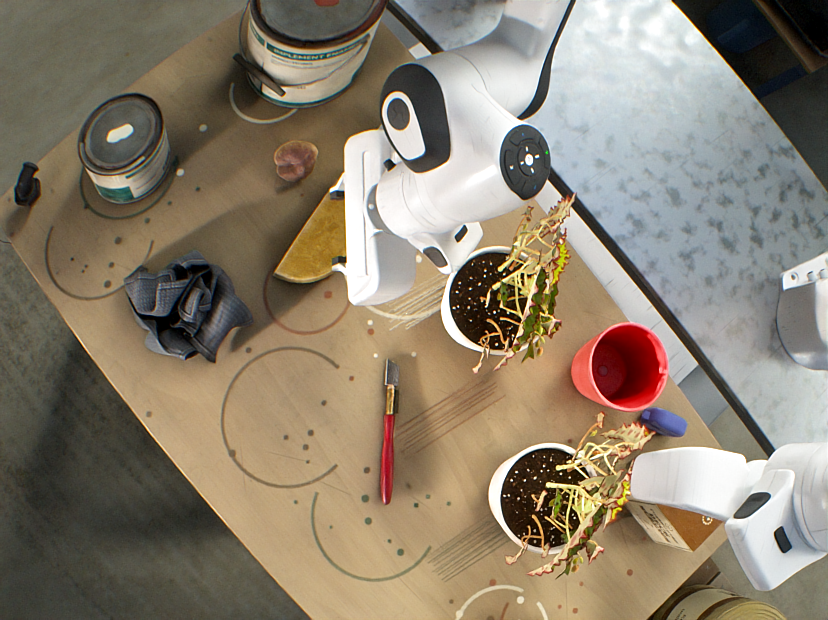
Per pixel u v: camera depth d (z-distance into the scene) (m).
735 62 1.908
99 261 0.845
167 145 0.807
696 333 1.174
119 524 1.547
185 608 1.620
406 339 1.003
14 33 1.231
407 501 1.030
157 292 0.825
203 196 0.883
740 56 1.911
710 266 1.169
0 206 0.775
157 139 0.748
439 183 0.711
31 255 0.807
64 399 1.466
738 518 0.642
